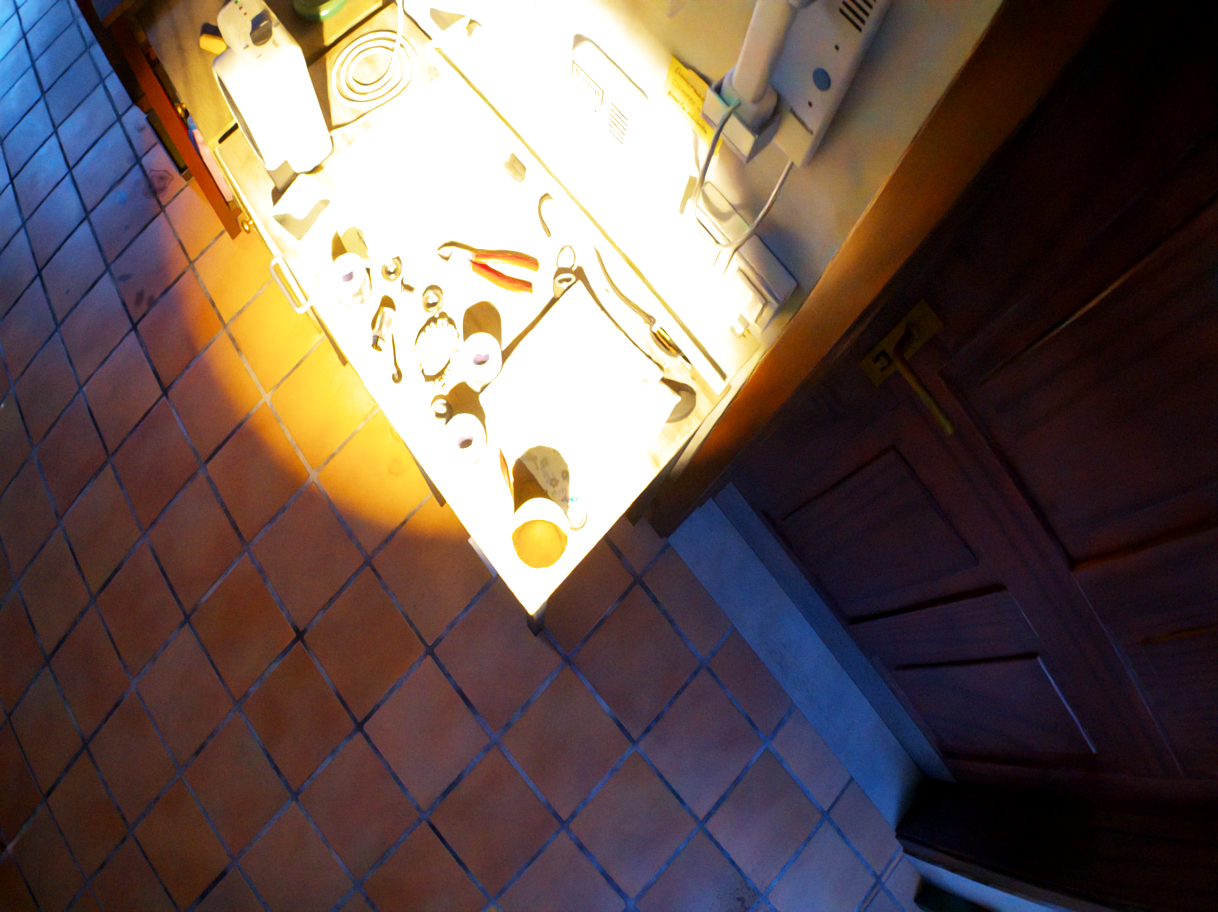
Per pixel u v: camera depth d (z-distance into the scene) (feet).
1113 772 3.084
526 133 3.032
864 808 5.560
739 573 5.940
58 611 5.109
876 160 1.785
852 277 2.120
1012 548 2.977
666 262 2.947
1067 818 3.579
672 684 5.665
